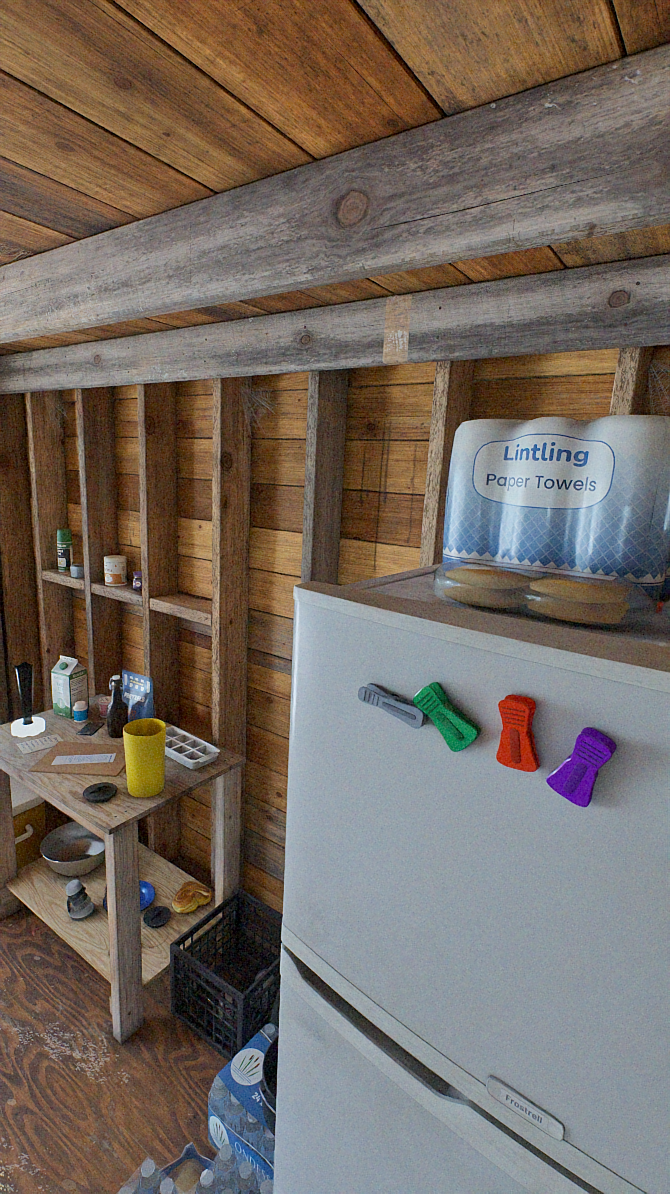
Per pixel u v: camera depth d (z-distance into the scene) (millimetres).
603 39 580
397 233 770
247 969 2122
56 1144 1550
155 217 1031
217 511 1967
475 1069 664
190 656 2404
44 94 716
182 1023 1904
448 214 726
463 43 595
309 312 1576
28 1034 1842
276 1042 1533
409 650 642
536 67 624
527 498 849
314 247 848
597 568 794
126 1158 1527
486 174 693
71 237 1168
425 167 734
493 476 891
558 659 535
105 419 2428
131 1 563
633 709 504
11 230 1147
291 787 820
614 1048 560
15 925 2267
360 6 561
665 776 497
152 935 2059
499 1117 651
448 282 1322
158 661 2361
